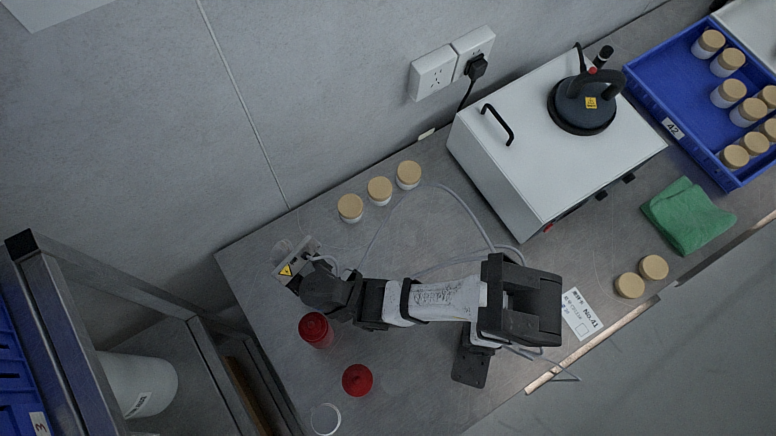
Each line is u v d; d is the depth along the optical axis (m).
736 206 1.088
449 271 1.013
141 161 0.663
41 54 0.456
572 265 1.027
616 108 0.970
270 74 0.659
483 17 0.851
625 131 0.971
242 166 0.820
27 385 0.485
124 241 0.812
